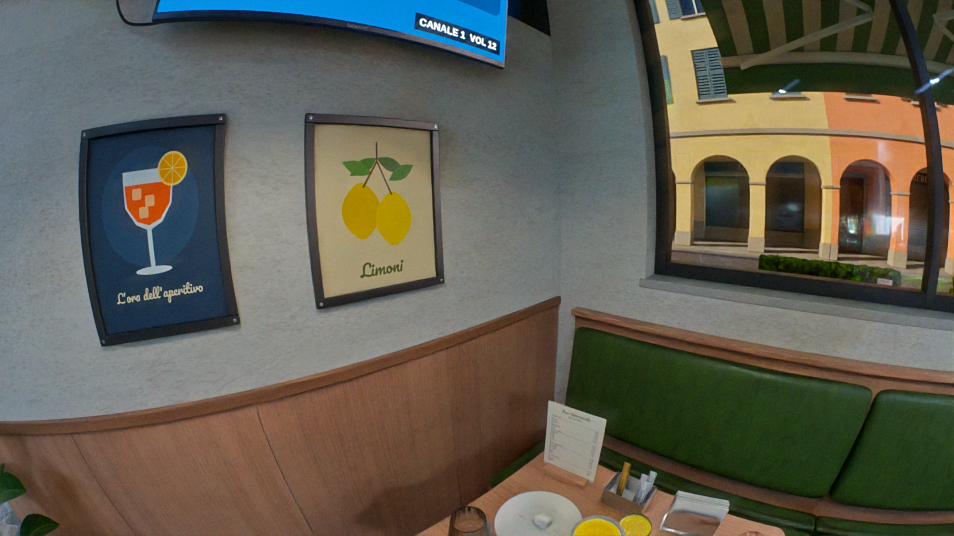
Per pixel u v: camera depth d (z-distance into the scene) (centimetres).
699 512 40.1
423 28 70.3
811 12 74.7
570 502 56.8
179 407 44.9
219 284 53.5
